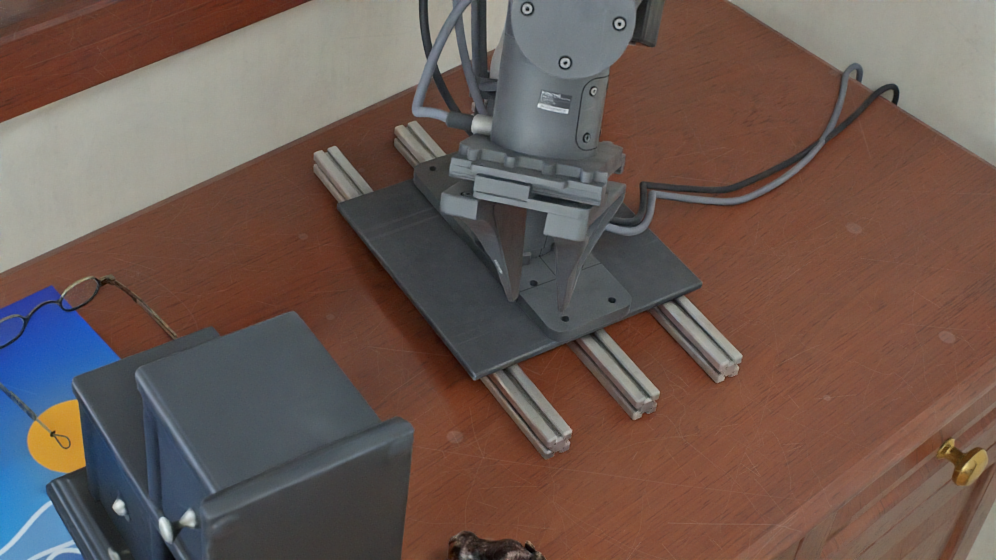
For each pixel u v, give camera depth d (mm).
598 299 1068
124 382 866
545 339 1049
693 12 1407
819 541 1092
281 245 1134
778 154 1263
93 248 1115
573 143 778
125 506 867
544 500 981
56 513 939
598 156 795
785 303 1134
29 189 1077
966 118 1329
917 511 1242
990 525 1514
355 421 736
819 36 1415
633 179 1224
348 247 1138
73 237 1133
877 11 1353
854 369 1090
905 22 1335
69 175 1096
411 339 1075
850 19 1379
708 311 1121
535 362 1069
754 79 1338
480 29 972
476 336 1045
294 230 1147
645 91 1312
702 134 1275
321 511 705
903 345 1112
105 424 842
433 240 1113
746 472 1012
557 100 768
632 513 979
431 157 1191
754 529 979
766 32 1393
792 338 1108
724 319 1116
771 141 1275
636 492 992
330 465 687
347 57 1228
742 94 1320
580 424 1031
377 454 702
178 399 733
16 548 919
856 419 1055
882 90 1336
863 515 1162
